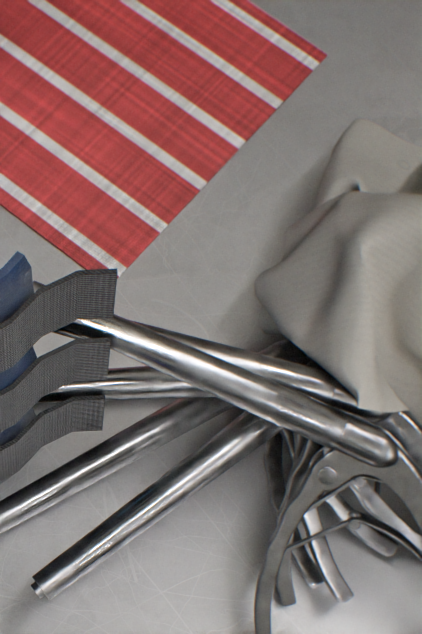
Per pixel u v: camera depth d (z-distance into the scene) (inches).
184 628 26.63
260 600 25.73
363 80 30.56
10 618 26.77
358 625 26.57
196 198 29.66
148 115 30.28
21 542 27.26
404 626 26.54
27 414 25.54
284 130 30.17
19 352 22.21
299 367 24.62
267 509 27.36
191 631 26.61
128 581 26.95
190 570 27.00
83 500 27.51
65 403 25.67
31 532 27.32
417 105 30.32
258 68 30.63
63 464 26.77
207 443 25.36
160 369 24.05
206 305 28.83
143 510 25.13
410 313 24.52
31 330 21.95
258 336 28.58
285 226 29.39
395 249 24.35
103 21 31.12
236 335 28.59
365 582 26.84
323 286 25.40
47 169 29.89
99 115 30.31
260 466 27.66
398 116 30.24
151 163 29.88
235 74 30.59
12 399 23.59
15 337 21.58
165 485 25.18
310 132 30.14
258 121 30.18
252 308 28.78
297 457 26.14
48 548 27.20
